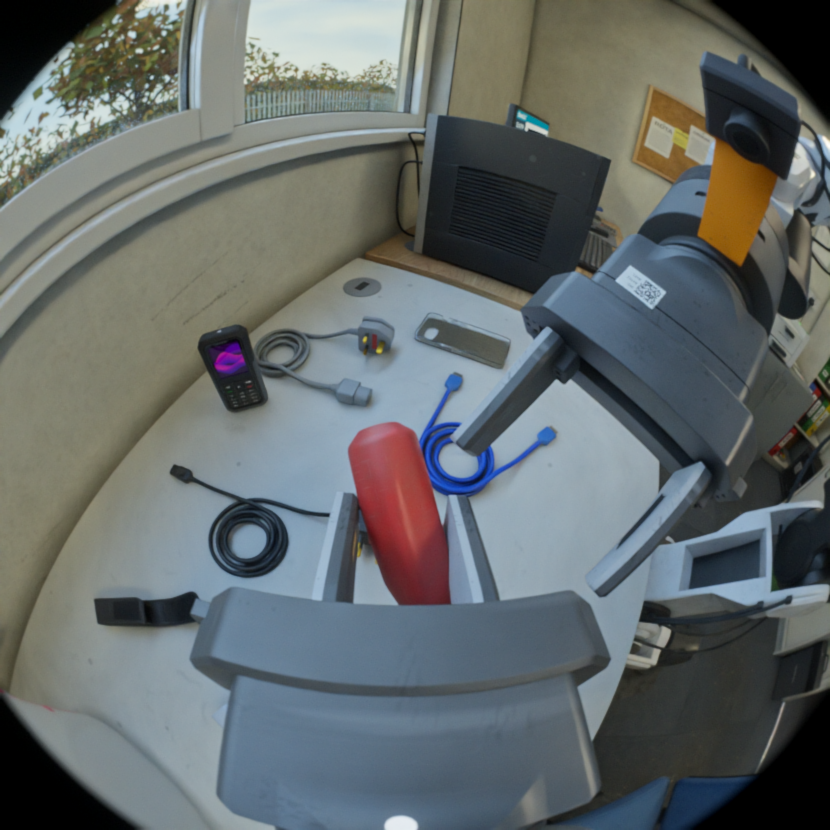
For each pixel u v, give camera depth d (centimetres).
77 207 16.8
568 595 7.1
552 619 6.5
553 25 61.7
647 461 40.9
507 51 69.6
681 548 36.3
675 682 61.1
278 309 56.9
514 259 61.8
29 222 10.0
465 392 46.1
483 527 34.0
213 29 12.1
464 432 13.1
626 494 37.3
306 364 46.9
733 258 6.8
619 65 65.4
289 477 35.6
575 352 12.3
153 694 15.5
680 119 69.7
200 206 30.8
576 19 51.5
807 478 90.5
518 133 41.8
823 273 53.5
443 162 52.7
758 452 121.3
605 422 45.0
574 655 5.4
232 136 32.4
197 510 31.2
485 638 6.1
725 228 6.4
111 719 9.7
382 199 68.6
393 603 28.1
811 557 12.8
